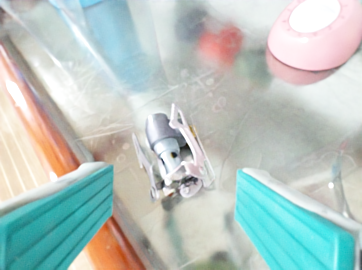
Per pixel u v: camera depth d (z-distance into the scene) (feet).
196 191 0.522
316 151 0.543
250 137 0.588
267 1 0.892
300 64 0.669
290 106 0.621
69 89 0.784
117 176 0.583
